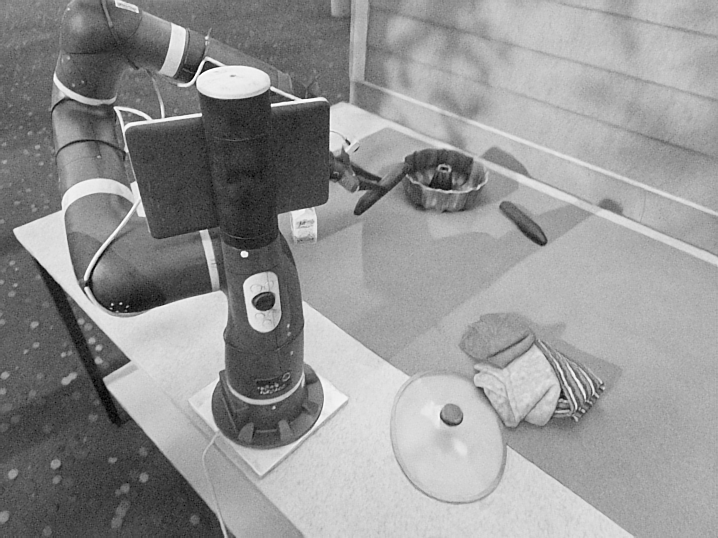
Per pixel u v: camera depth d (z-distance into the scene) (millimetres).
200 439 1647
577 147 1718
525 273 1297
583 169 1738
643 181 1623
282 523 1457
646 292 1264
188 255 721
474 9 1738
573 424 962
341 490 847
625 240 1431
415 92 2059
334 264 1292
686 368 1077
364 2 2014
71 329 1577
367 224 1433
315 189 731
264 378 819
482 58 1802
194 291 755
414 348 1087
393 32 2000
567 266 1329
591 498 852
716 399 1020
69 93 880
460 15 1781
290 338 816
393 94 2132
